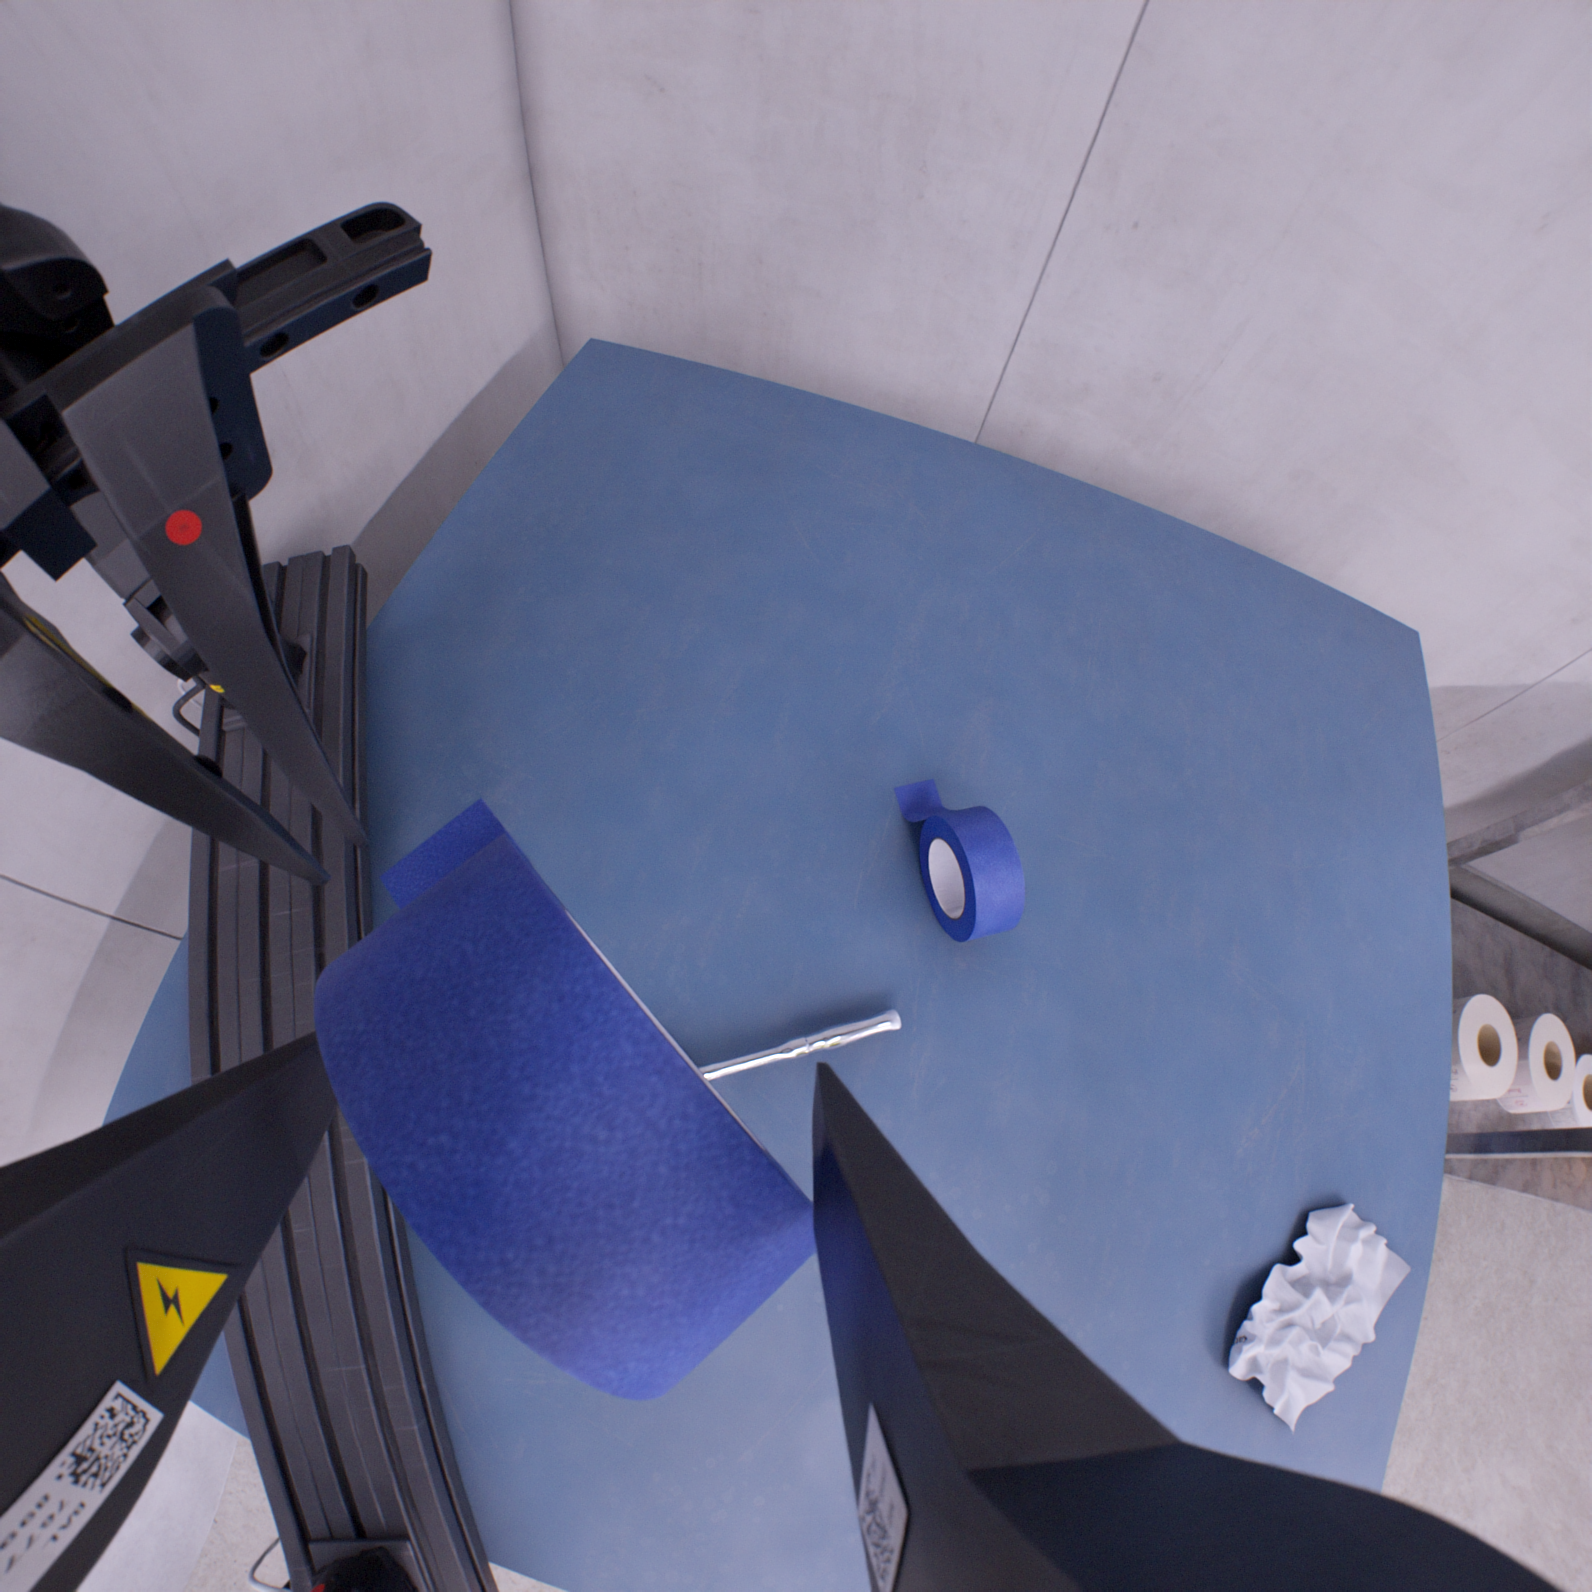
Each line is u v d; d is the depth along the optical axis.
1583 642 0.672
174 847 0.582
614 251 0.748
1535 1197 0.988
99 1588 0.727
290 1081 0.080
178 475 0.077
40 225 0.055
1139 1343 0.396
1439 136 0.353
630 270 0.768
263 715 0.090
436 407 0.722
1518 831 0.903
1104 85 0.433
